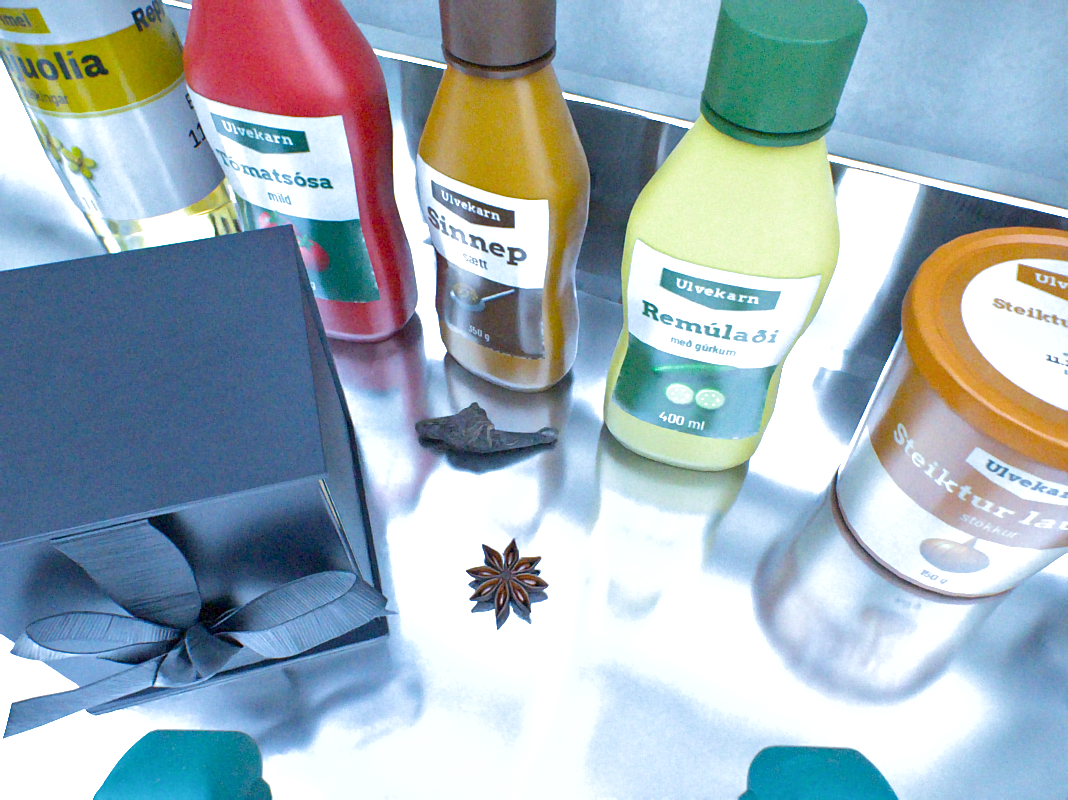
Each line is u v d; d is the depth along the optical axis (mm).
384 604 229
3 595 195
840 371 353
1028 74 286
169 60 320
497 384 345
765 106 191
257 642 214
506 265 282
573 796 239
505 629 274
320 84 259
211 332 215
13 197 436
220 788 80
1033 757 247
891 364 254
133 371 205
